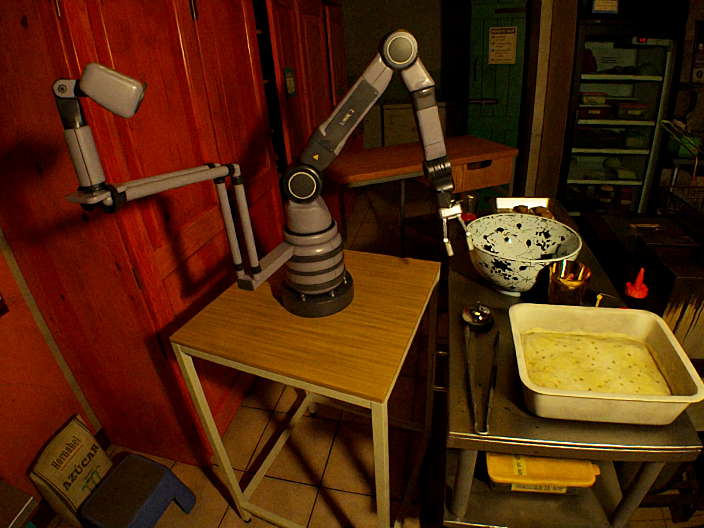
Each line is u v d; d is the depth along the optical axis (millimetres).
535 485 857
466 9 3586
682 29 1799
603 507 821
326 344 918
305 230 949
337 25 3139
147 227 1196
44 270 1261
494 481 862
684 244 928
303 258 956
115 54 1009
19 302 1303
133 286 1182
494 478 858
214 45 1483
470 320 930
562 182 2331
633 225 1315
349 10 5353
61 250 1192
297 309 1016
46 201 1112
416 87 835
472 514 856
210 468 1594
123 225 1092
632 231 1276
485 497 890
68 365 1500
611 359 750
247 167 1792
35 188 1099
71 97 429
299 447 1682
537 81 2673
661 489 1145
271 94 2528
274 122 2372
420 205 4148
